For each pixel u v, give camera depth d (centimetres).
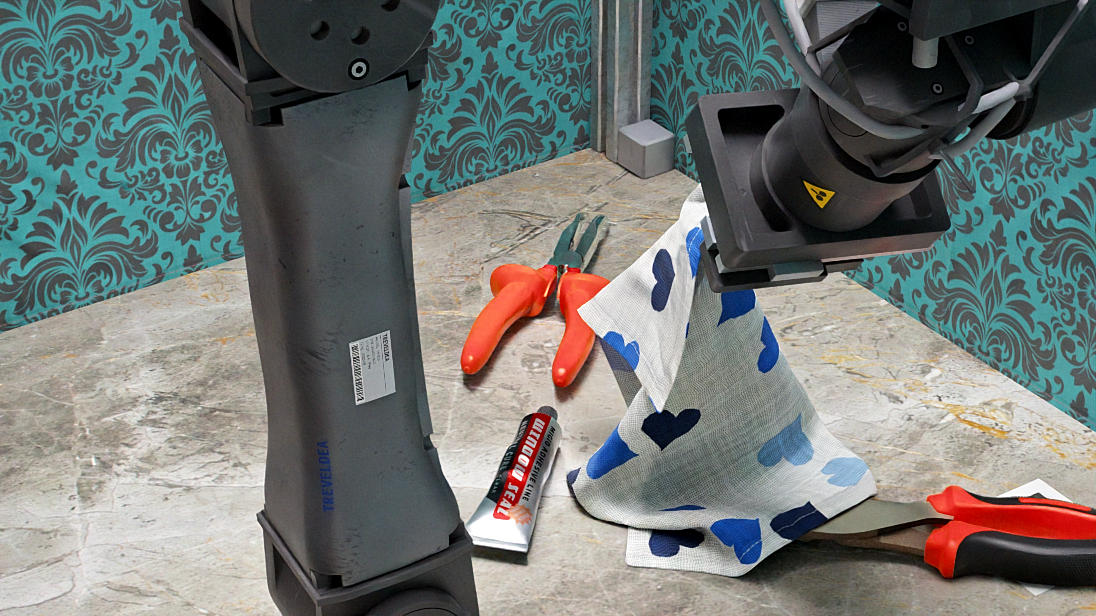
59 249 117.9
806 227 83.7
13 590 98.0
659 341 97.6
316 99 62.3
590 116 137.0
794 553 100.2
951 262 114.8
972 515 100.1
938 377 113.7
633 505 102.7
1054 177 106.0
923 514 100.4
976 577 98.6
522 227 128.7
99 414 110.8
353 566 71.8
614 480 101.8
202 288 122.3
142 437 108.9
